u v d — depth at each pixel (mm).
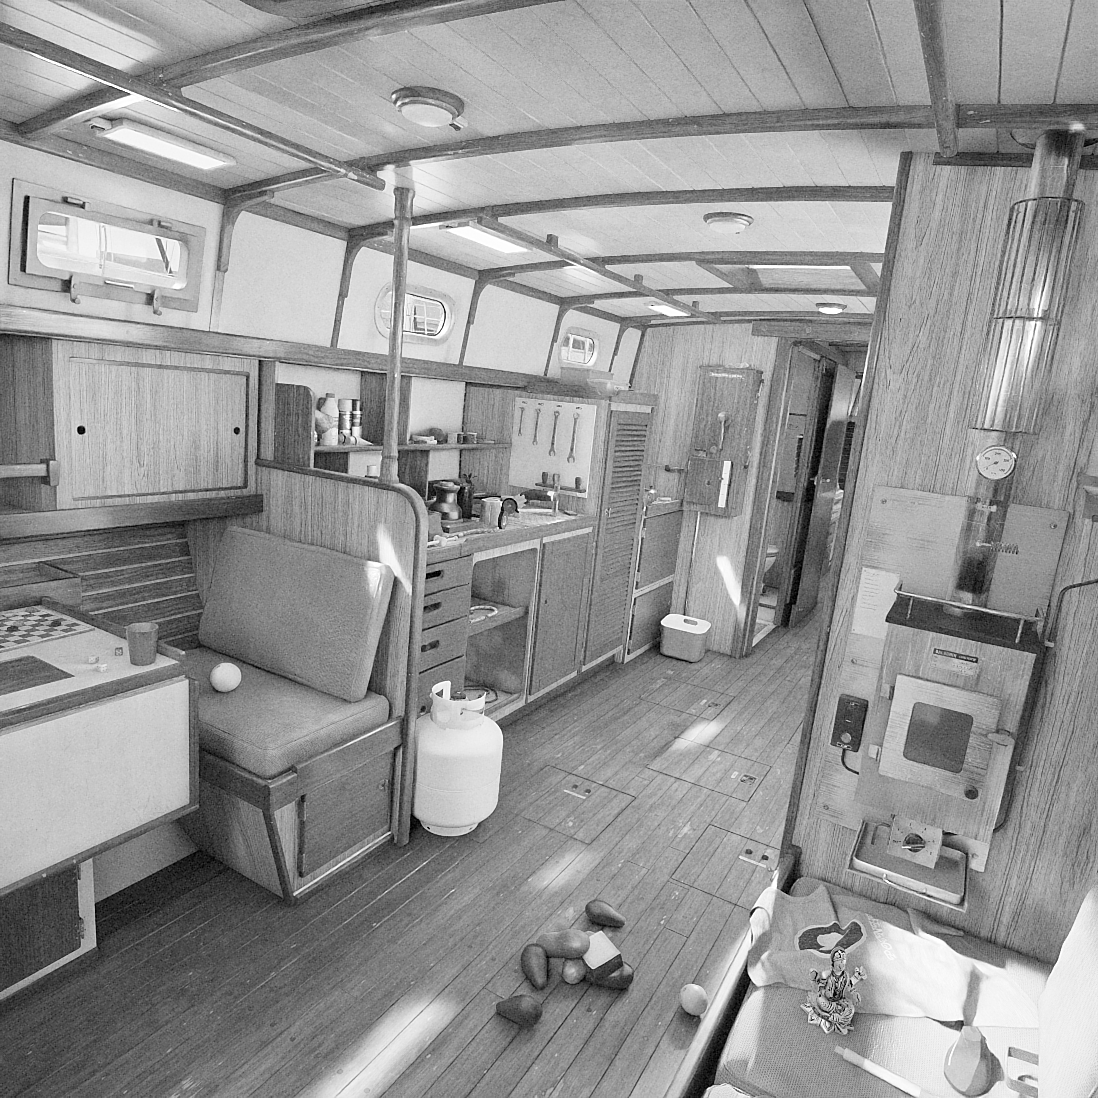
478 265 2961
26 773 1448
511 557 3200
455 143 1651
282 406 2396
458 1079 1564
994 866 1509
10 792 1428
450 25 1127
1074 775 1419
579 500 3553
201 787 2066
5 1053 1509
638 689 3829
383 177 1931
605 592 3745
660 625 4533
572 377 3667
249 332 2258
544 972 1841
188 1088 1481
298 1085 1514
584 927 2062
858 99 1221
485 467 3797
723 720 3545
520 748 3071
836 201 1731
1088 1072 923
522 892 2183
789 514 5698
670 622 4405
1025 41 956
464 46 1194
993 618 1402
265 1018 1665
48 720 1472
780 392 4143
